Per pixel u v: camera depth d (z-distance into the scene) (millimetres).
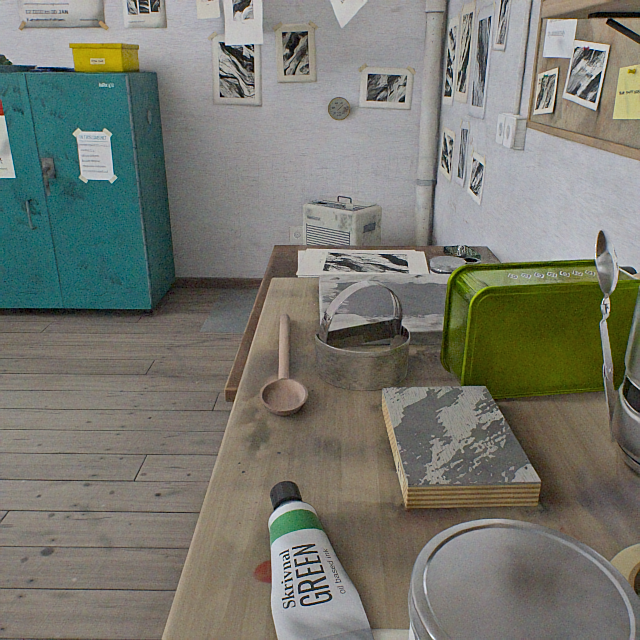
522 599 290
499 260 1919
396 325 688
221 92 3171
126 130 2750
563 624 277
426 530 442
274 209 3398
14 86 2687
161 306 3279
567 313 592
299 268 1819
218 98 3181
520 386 618
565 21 1418
